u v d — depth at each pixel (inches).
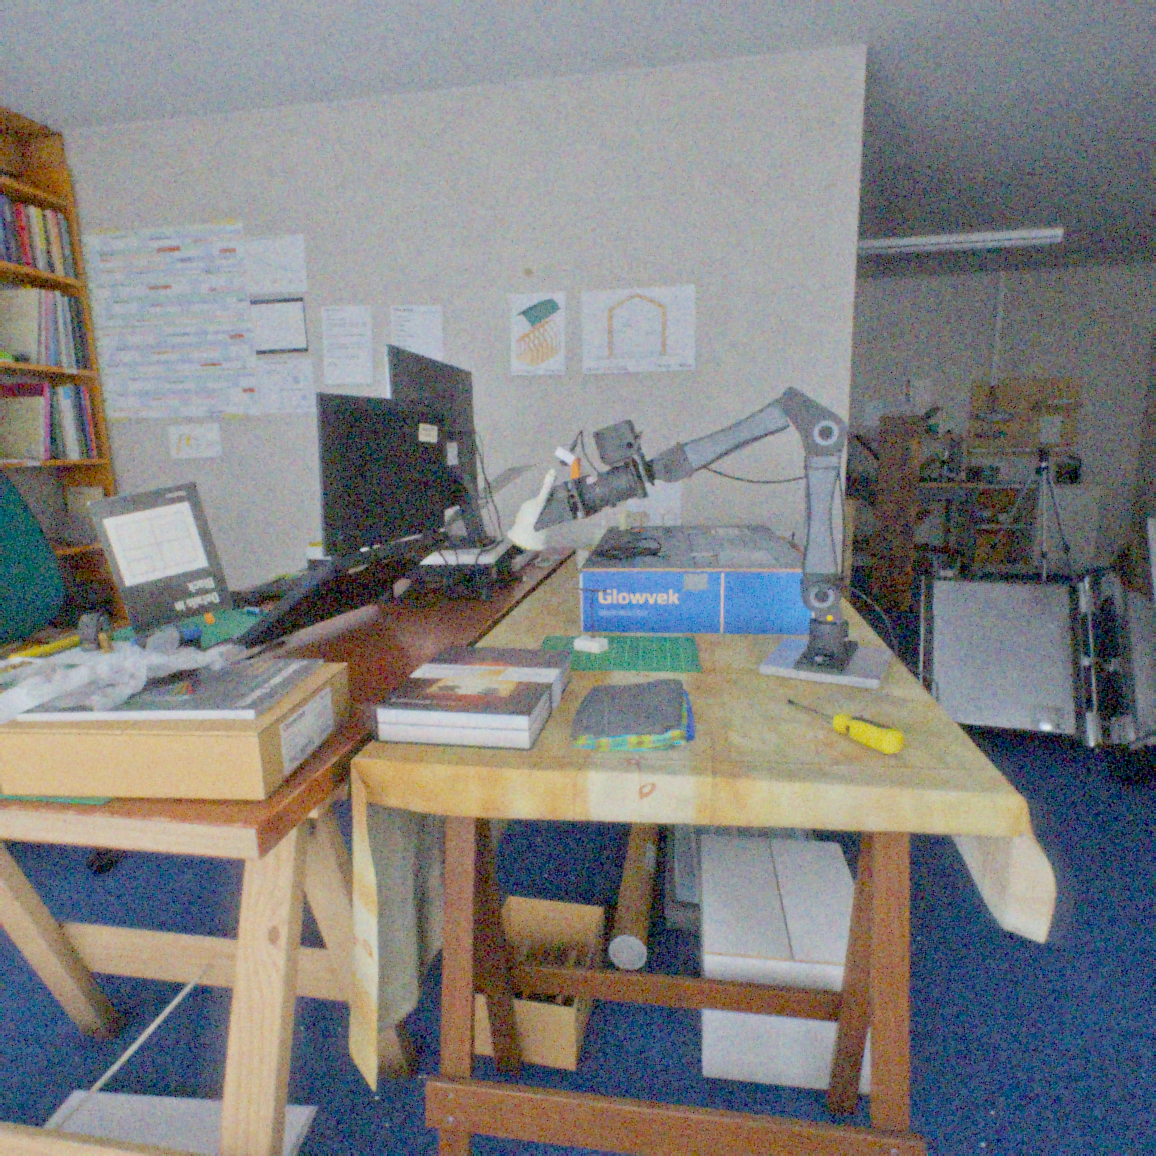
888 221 172.93
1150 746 82.62
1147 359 227.64
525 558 90.40
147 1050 55.25
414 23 87.38
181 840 30.29
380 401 51.98
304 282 113.17
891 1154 36.24
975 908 69.69
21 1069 53.79
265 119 109.44
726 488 108.42
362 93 104.50
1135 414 231.08
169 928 69.26
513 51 94.11
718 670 49.26
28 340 110.87
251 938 36.23
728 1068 51.59
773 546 68.49
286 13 84.81
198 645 55.44
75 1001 53.97
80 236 117.86
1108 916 68.14
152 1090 51.79
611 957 62.69
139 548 59.64
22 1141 36.00
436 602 70.43
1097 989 59.29
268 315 115.15
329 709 38.15
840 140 97.23
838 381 102.98
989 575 231.07
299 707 34.76
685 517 110.26
